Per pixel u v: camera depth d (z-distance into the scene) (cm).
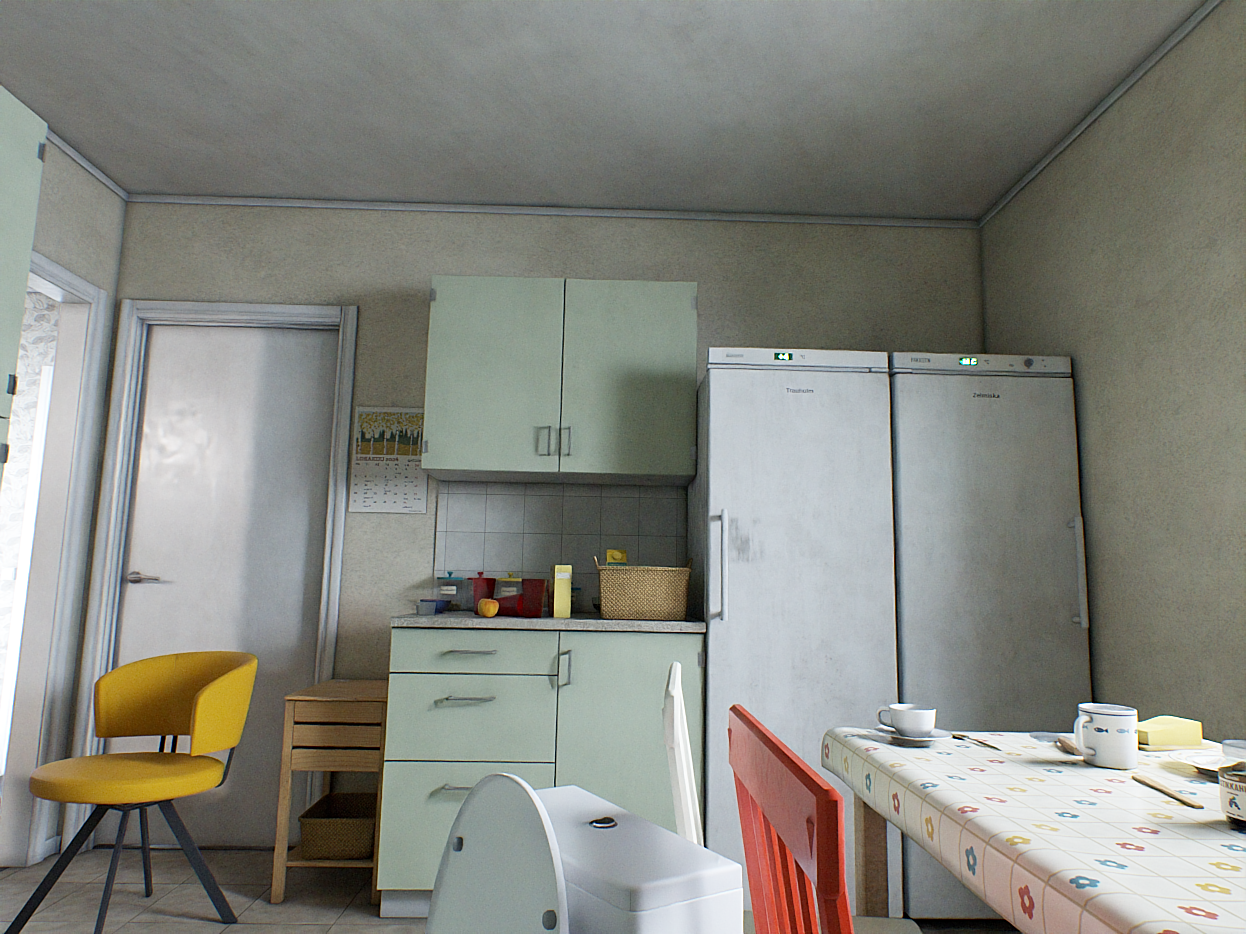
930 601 248.8
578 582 307.2
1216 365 201.5
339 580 304.4
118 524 306.9
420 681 243.1
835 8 211.6
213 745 228.5
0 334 182.5
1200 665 204.5
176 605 308.0
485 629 245.8
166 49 233.5
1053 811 100.4
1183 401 212.7
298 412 319.6
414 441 313.0
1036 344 286.3
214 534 312.1
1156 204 225.0
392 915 239.7
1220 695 197.7
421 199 323.0
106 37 228.8
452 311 287.0
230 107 261.9
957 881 237.8
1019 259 299.6
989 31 219.2
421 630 245.2
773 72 238.5
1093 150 255.1
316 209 325.3
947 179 299.0
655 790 240.7
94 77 247.4
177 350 321.6
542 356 285.7
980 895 90.1
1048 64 232.5
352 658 301.6
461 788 235.6
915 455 255.0
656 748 242.4
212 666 260.4
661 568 252.4
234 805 298.8
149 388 319.2
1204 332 205.8
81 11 218.4
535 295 288.7
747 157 286.3
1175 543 214.5
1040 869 79.7
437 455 279.8
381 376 316.6
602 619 252.9
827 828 56.2
